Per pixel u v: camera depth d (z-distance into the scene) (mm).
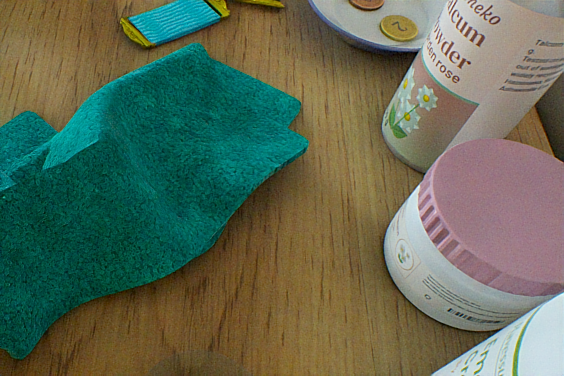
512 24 236
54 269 264
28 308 255
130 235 266
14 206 239
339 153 327
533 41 236
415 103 297
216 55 372
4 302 244
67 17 393
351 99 351
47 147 308
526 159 252
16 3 402
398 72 364
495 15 239
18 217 242
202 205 294
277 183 316
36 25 389
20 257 252
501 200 240
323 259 289
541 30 232
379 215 304
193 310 274
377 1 387
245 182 290
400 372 258
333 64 368
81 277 270
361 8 385
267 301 277
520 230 231
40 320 261
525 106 270
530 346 154
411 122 304
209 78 337
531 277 220
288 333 268
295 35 383
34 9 398
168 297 278
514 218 235
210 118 326
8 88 356
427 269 252
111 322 271
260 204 308
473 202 239
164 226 272
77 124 281
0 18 393
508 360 160
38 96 352
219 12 390
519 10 230
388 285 281
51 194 244
